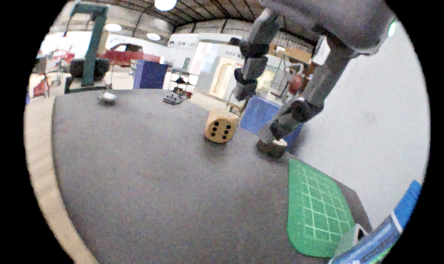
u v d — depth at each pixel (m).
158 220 0.056
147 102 0.218
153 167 0.094
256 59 0.076
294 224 0.078
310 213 0.093
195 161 0.125
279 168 0.168
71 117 0.075
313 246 0.055
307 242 0.059
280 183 0.135
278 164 0.178
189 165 0.116
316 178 0.166
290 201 0.106
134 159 0.091
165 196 0.075
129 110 0.162
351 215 0.088
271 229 0.074
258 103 0.947
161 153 0.114
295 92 0.841
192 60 10.534
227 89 5.810
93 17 0.302
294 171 0.167
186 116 0.224
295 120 0.065
